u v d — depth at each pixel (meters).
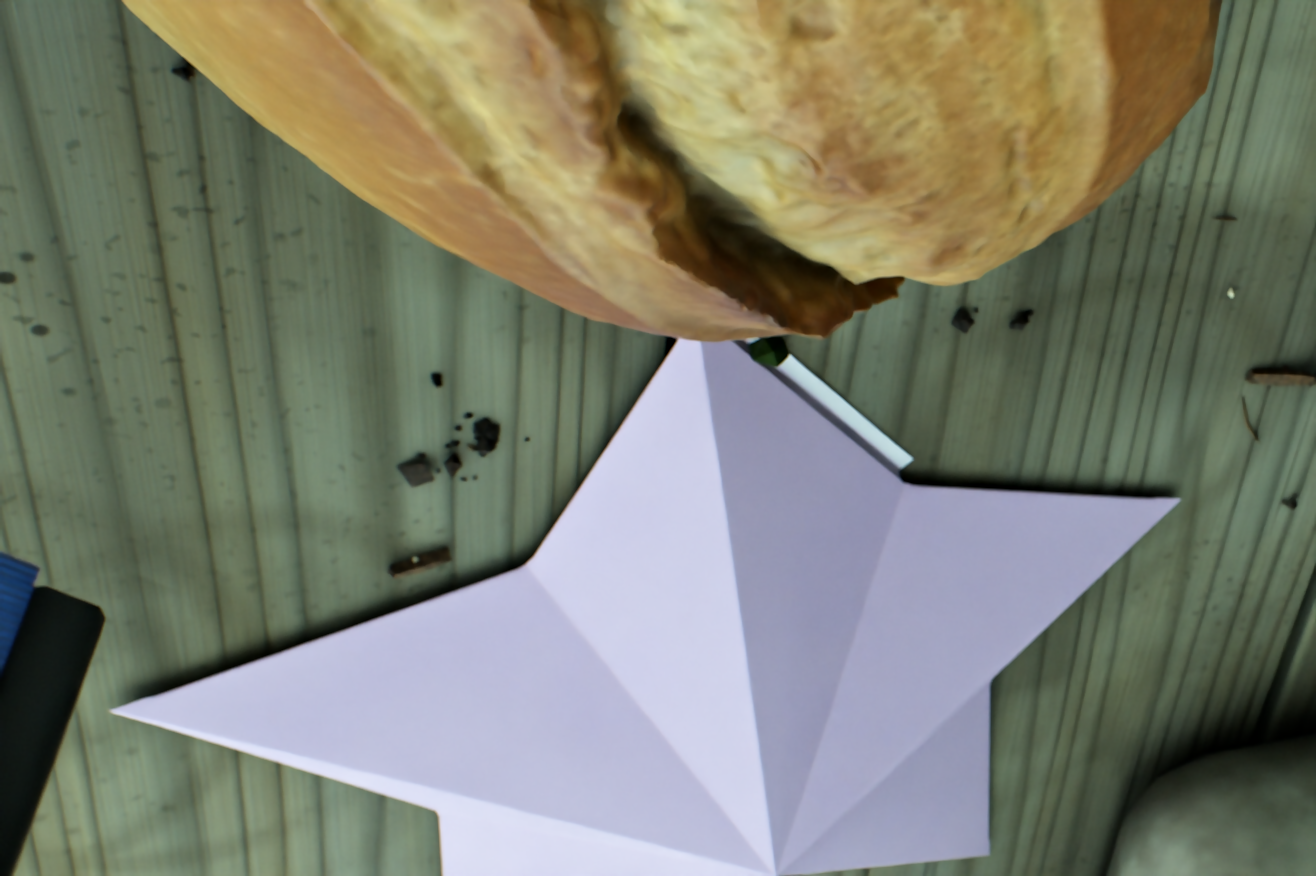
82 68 0.242
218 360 0.274
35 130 0.245
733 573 0.310
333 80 0.173
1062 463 0.349
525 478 0.307
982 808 0.406
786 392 0.310
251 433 0.284
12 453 0.273
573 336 0.292
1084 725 0.406
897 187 0.196
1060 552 0.353
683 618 0.315
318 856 0.348
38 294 0.259
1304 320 0.347
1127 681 0.402
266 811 0.336
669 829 0.327
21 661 0.058
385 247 0.271
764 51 0.176
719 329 0.214
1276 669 0.420
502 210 0.185
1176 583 0.385
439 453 0.298
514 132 0.179
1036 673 0.388
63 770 0.314
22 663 0.058
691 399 0.300
